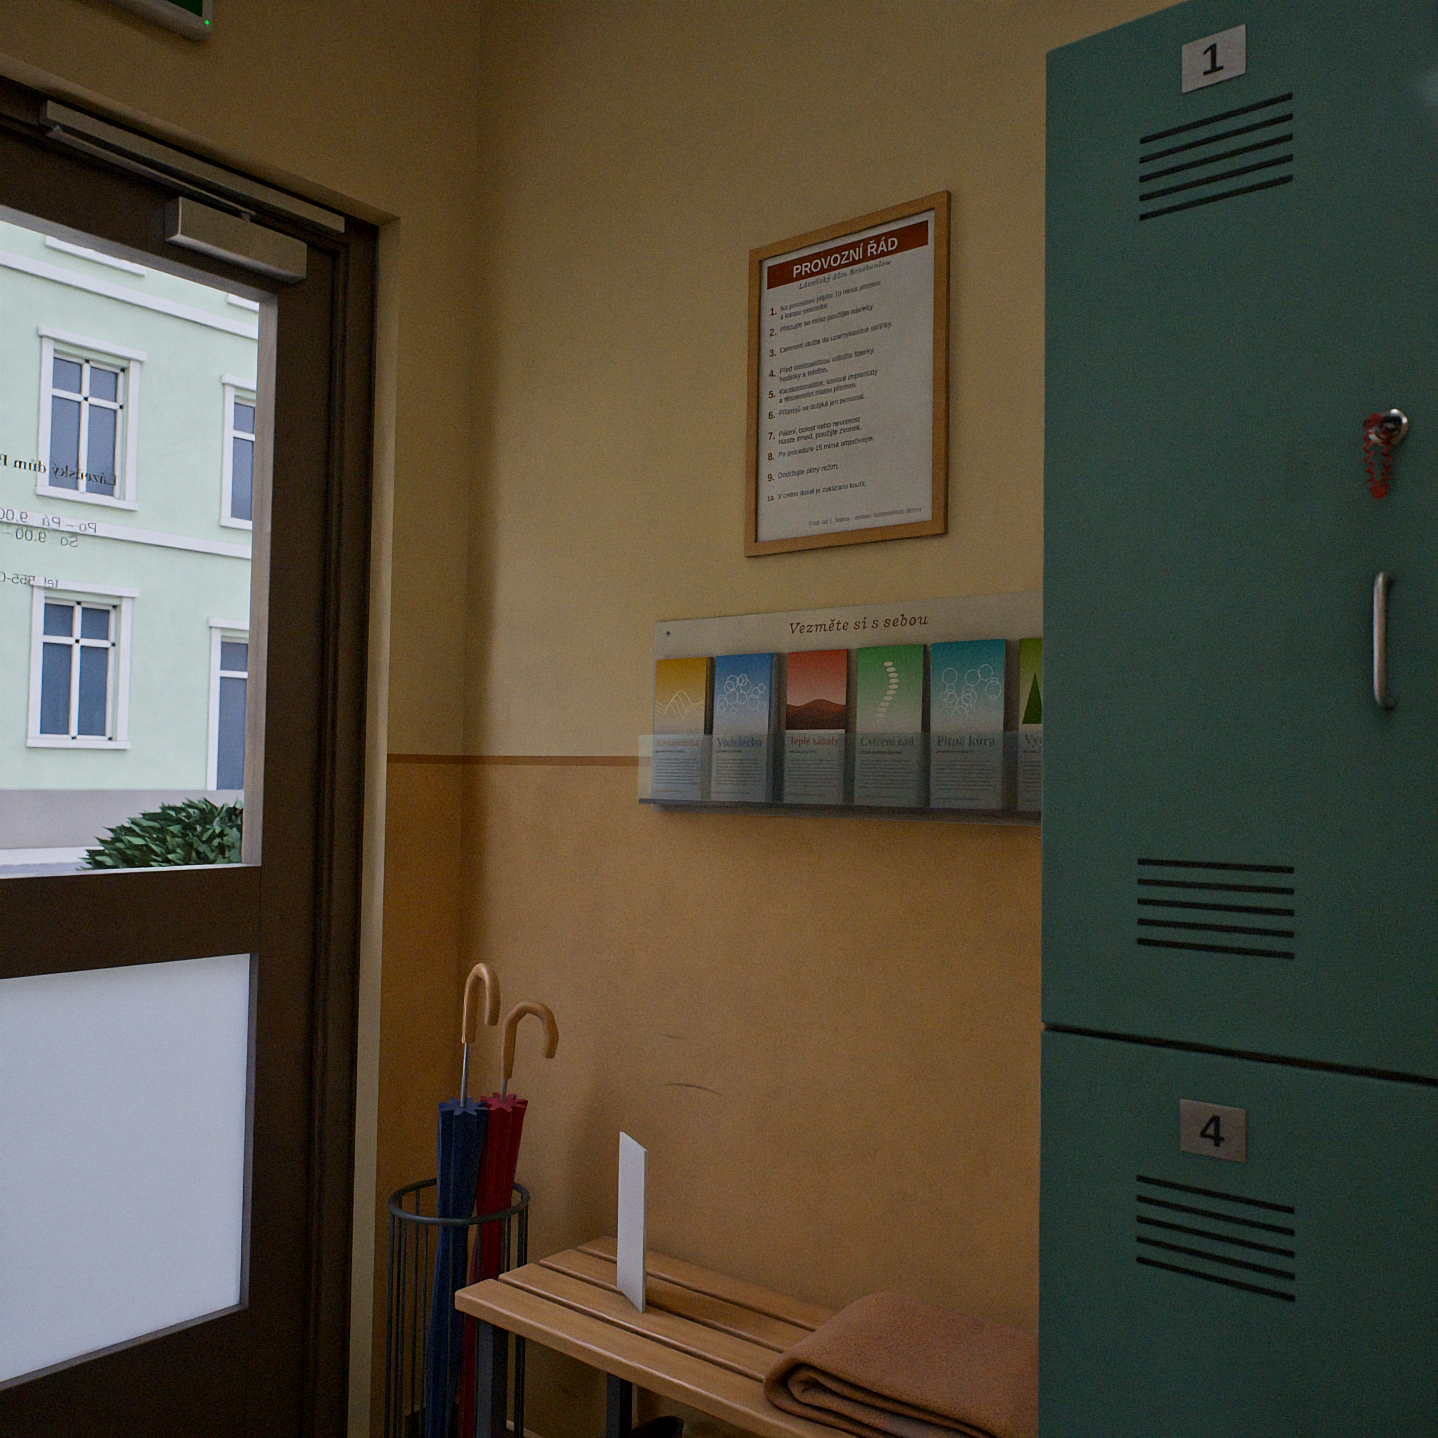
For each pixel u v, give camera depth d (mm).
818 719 1790
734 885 1900
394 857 2184
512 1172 2029
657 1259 1904
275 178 2071
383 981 2164
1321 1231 957
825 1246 1775
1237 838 1006
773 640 1858
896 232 1760
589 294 2142
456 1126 1954
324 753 2181
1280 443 998
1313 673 976
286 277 2128
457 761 2289
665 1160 1963
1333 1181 953
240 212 2065
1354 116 974
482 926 2246
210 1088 2059
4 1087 1823
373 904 2181
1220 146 1036
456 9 2310
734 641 1904
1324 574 974
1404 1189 923
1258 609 1003
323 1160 2157
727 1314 1714
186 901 2005
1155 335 1063
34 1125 1853
